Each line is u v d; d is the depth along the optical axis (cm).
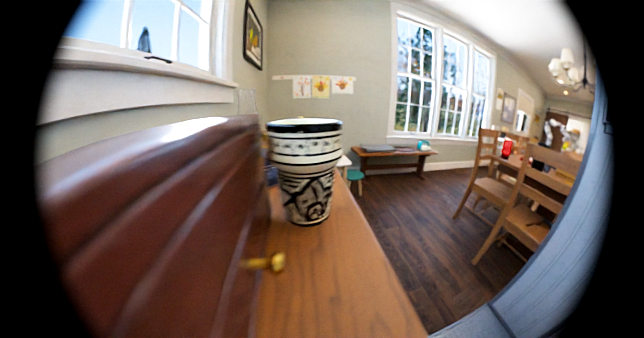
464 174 236.5
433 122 228.7
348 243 15.4
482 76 214.6
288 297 9.9
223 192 6.9
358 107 202.7
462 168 264.7
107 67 11.5
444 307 59.1
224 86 69.3
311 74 180.1
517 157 86.4
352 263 13.0
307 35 161.1
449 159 257.2
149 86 24.8
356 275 11.8
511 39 129.9
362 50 175.5
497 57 190.4
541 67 141.6
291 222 18.1
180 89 37.4
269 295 9.9
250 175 11.5
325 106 196.9
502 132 245.9
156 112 30.0
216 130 6.4
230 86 72.4
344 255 13.9
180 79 36.5
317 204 16.5
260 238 12.5
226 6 54.3
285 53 166.2
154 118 29.5
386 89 198.0
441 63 189.2
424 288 74.1
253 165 12.4
